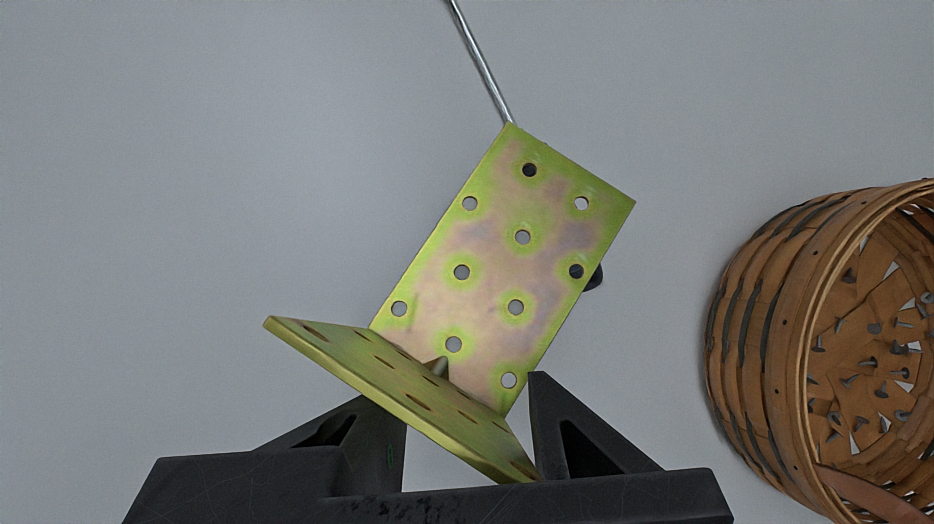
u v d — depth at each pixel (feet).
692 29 1.226
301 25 1.089
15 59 1.005
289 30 1.086
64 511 1.028
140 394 1.049
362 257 1.115
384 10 1.115
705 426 1.243
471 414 0.412
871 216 0.921
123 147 1.039
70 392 1.028
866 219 0.912
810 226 1.038
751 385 1.014
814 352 1.252
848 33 1.293
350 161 1.109
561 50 1.177
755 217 1.257
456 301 0.589
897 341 1.268
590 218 0.612
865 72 1.302
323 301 1.103
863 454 1.300
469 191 0.610
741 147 1.249
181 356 1.061
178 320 1.059
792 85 1.269
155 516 0.228
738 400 1.059
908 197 0.927
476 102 1.149
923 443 1.281
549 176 0.617
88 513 1.035
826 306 1.263
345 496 0.229
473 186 0.611
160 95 1.048
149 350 1.051
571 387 1.190
